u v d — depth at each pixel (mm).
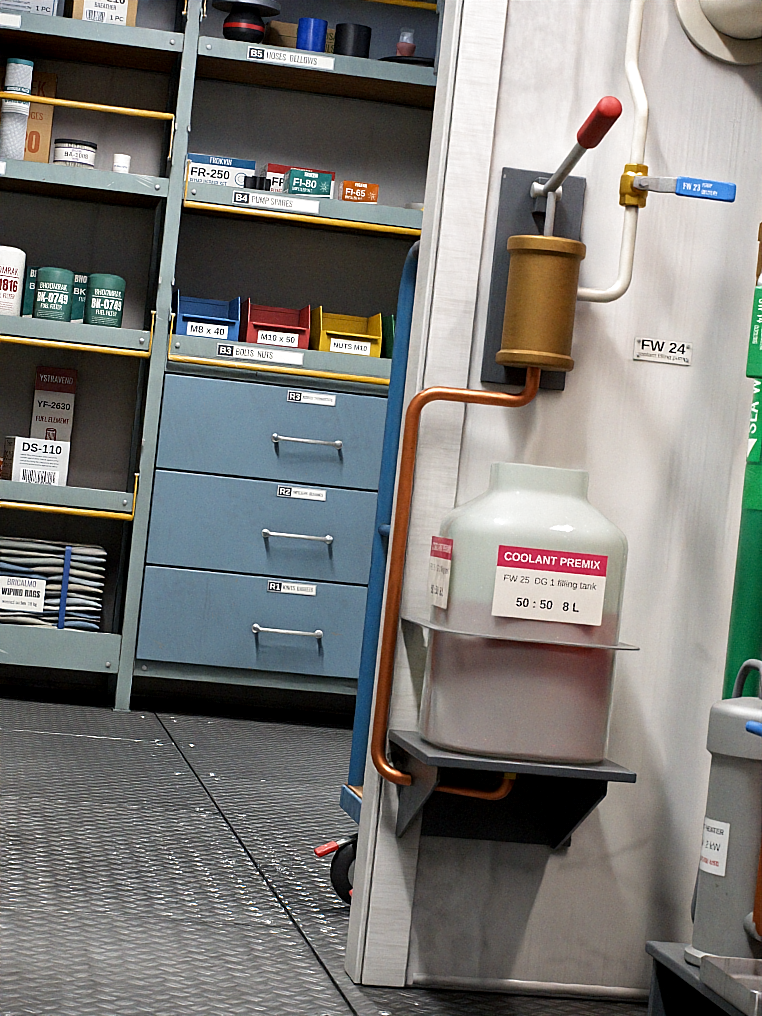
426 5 5555
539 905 2747
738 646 2660
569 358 2652
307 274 5956
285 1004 2573
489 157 2708
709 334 2765
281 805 4170
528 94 2722
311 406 5524
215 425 5488
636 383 2752
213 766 4633
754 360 2616
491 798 2601
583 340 2740
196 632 5492
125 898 3110
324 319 5792
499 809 2730
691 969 2223
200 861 3472
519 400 2667
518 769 2487
